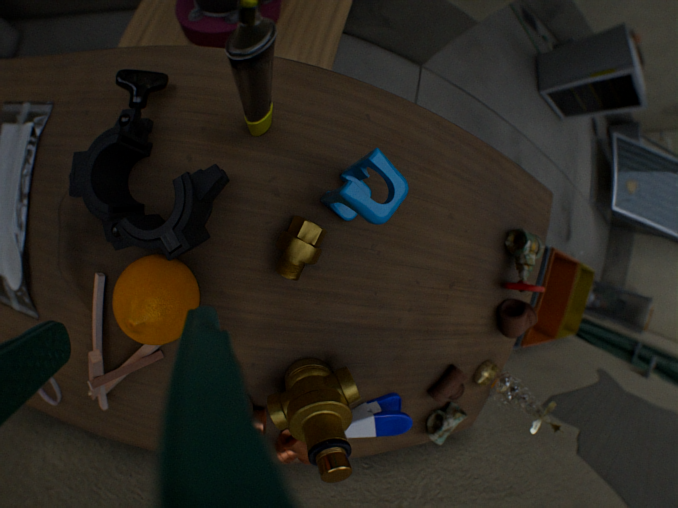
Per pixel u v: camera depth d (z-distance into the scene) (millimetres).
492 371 312
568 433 309
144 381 171
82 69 92
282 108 164
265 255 185
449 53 1007
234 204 170
